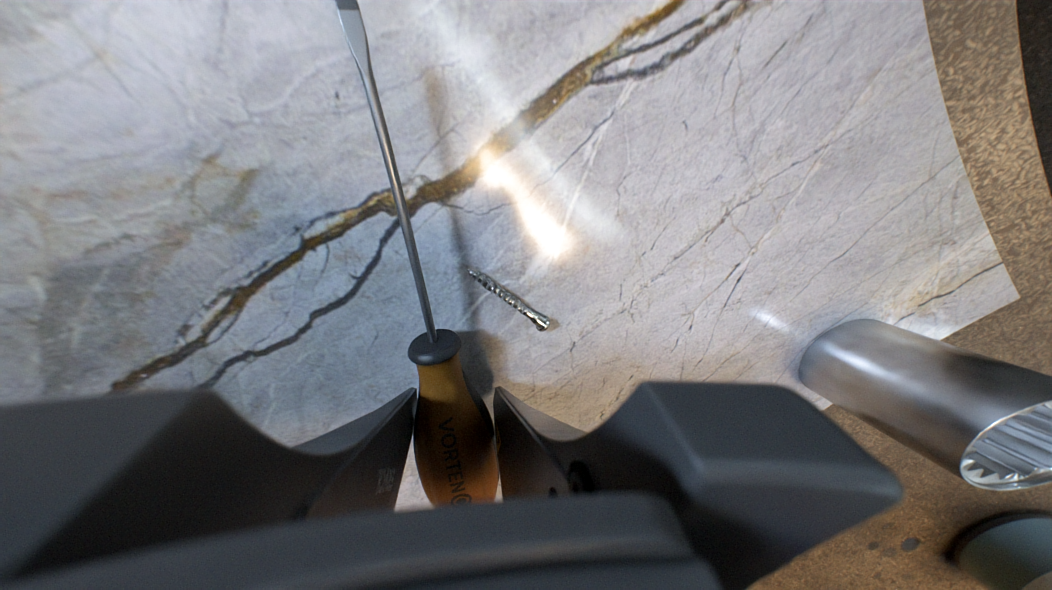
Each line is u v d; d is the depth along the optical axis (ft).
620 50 0.356
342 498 0.201
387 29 0.313
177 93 0.308
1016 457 0.496
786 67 0.398
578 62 0.352
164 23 0.293
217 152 0.326
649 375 0.546
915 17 0.407
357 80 0.323
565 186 0.398
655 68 0.369
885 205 0.497
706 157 0.419
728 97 0.397
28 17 0.286
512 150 0.371
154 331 0.377
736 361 0.569
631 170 0.407
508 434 0.350
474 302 0.434
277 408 0.438
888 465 0.758
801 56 0.396
